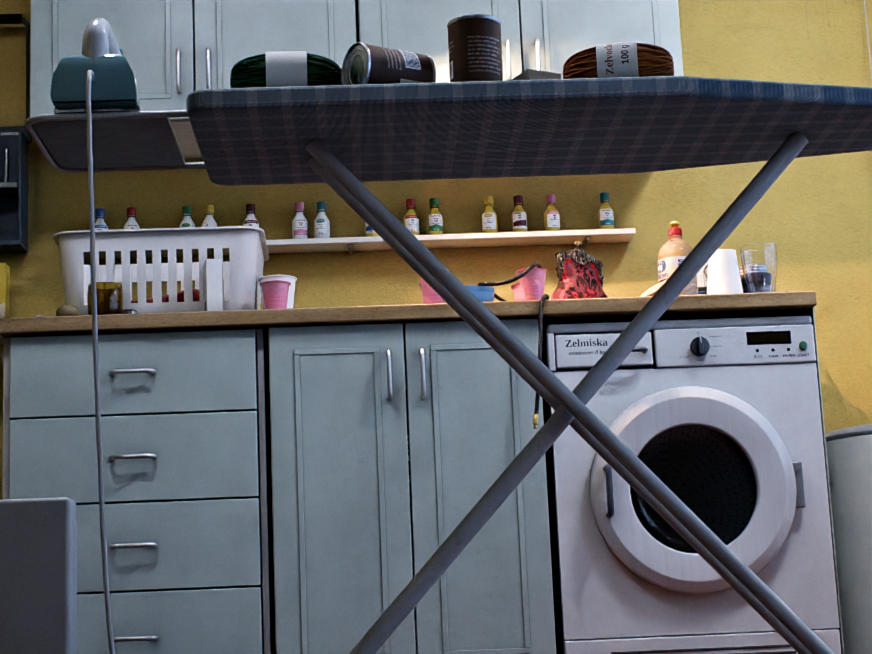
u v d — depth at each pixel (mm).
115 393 3634
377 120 2257
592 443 2326
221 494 3599
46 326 3636
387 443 3635
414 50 4110
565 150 2429
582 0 4152
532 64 4114
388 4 4131
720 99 2232
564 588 3591
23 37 4413
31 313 4268
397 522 3602
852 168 4429
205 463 3611
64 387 3632
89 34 2246
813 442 3675
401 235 2299
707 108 2267
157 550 3571
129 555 3566
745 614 3595
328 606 3561
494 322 2280
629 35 4139
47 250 4302
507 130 2325
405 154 2415
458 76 2263
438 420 3647
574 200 4382
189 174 4357
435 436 3639
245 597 3558
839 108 2291
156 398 3635
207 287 3719
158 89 4065
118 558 3564
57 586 1759
